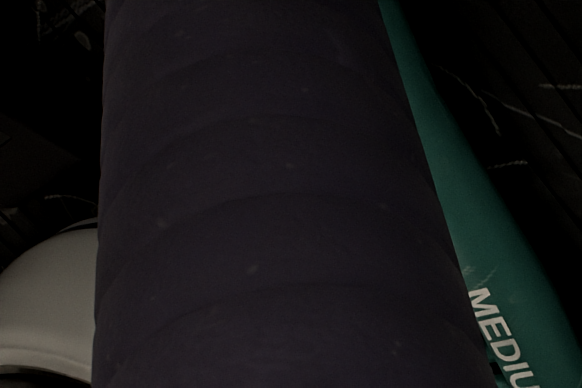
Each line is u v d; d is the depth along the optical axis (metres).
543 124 0.211
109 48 0.064
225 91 0.053
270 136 0.050
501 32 0.202
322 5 0.063
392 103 0.059
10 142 0.234
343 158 0.051
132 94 0.058
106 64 0.065
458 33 0.205
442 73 0.211
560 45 0.200
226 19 0.058
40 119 0.231
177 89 0.055
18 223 0.280
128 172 0.054
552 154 0.213
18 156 0.238
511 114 0.211
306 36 0.058
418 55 0.200
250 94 0.053
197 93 0.054
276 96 0.053
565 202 0.220
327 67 0.056
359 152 0.052
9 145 0.235
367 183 0.050
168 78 0.056
